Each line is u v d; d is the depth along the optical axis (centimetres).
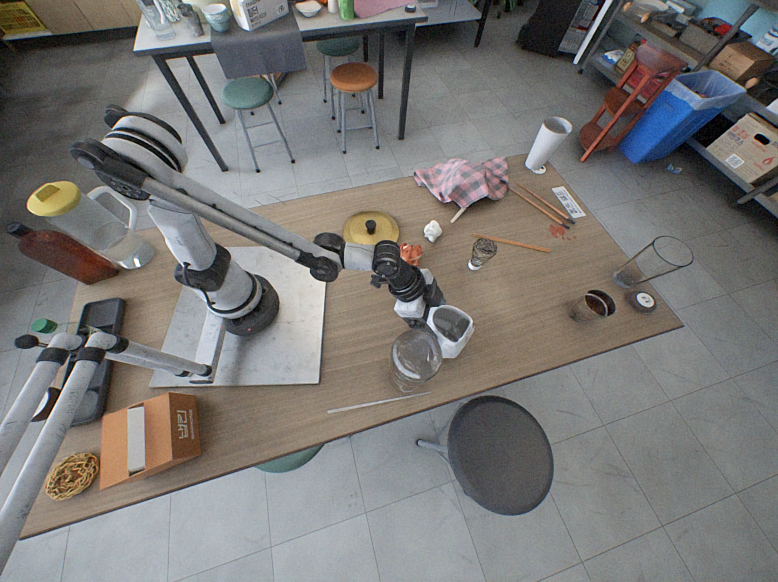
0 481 116.0
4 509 22.6
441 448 95.6
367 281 75.5
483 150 216.1
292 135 222.0
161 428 50.8
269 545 107.7
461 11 278.1
